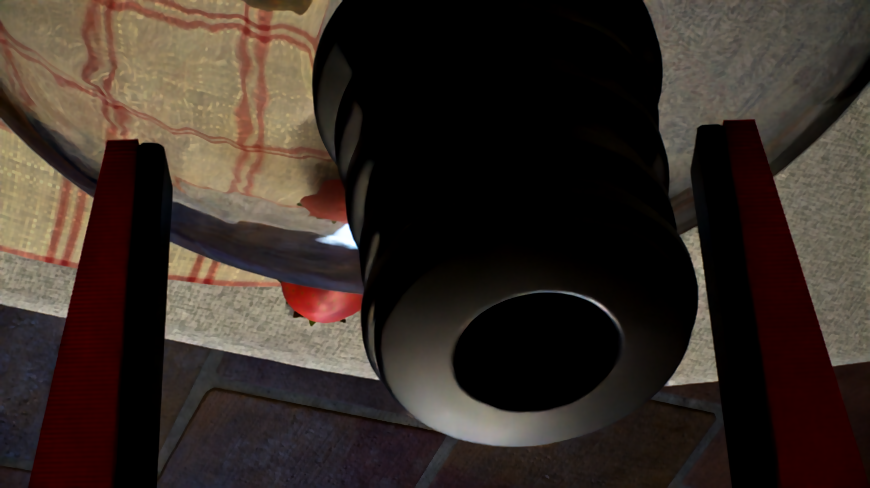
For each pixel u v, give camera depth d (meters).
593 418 0.124
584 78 0.122
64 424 0.134
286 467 1.815
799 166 0.512
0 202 0.462
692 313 0.119
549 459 1.887
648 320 0.118
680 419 1.892
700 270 0.529
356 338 0.517
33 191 0.462
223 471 1.800
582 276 0.114
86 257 0.143
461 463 1.864
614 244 0.114
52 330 1.648
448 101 0.122
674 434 1.904
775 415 0.133
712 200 0.145
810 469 0.130
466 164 0.118
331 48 0.132
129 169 0.148
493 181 0.116
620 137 0.123
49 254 0.475
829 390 0.134
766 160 0.147
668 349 0.120
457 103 0.122
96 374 0.137
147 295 0.142
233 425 1.765
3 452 1.726
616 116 0.124
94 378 0.137
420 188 0.119
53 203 0.465
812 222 0.526
